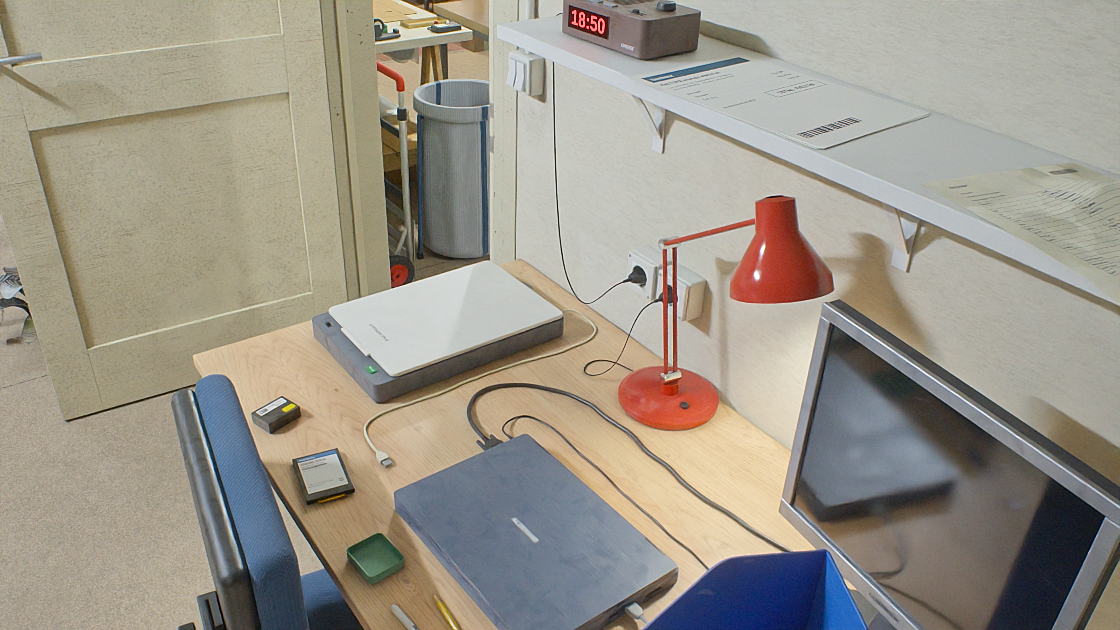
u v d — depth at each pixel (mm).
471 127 3219
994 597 874
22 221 2278
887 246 1188
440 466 1373
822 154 933
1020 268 1043
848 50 1152
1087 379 1012
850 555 1057
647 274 1553
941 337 1158
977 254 1083
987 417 831
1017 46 973
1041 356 1051
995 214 817
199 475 1103
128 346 2585
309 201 2689
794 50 1222
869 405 976
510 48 1780
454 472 1315
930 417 901
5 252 3458
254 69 2425
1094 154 938
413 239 3307
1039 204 840
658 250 1584
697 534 1269
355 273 2952
